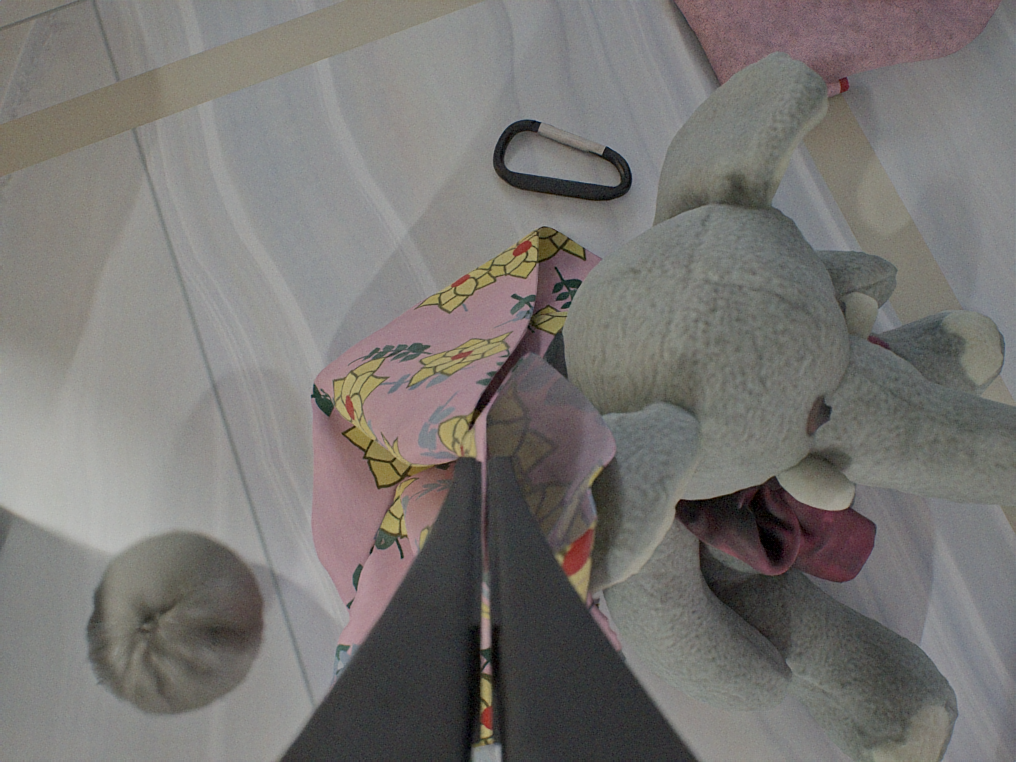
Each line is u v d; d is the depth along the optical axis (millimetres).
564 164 435
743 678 304
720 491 232
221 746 368
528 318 335
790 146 235
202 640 331
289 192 436
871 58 420
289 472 398
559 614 87
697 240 231
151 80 456
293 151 442
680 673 306
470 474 137
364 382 345
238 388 410
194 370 413
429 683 73
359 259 425
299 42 459
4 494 400
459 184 434
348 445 390
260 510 394
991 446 219
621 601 300
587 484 166
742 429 210
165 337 418
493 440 204
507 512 118
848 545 309
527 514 117
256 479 398
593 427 202
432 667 76
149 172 442
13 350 419
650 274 229
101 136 448
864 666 329
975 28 433
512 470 139
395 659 78
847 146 432
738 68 429
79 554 392
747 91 264
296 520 393
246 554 389
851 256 352
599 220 426
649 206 427
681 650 300
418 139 442
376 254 426
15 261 431
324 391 388
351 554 375
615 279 237
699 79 445
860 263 347
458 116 444
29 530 396
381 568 366
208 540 364
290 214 433
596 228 425
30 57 463
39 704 375
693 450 192
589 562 158
